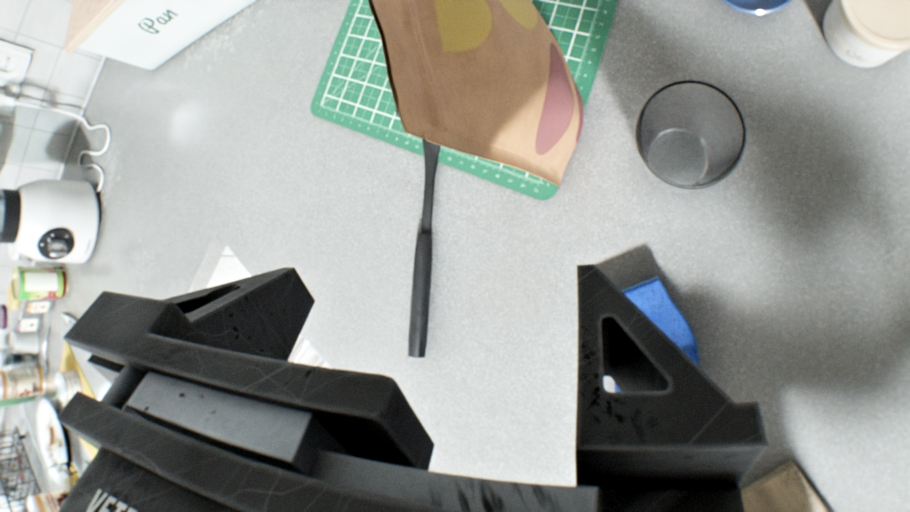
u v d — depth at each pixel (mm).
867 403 216
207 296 112
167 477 53
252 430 60
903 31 203
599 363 76
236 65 613
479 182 405
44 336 879
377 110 472
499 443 351
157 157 687
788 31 287
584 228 351
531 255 370
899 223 226
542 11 396
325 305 468
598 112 360
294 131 531
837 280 245
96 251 765
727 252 291
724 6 316
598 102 361
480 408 366
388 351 421
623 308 85
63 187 726
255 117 572
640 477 66
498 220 390
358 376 61
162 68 727
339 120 495
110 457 61
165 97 704
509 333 367
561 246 358
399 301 425
